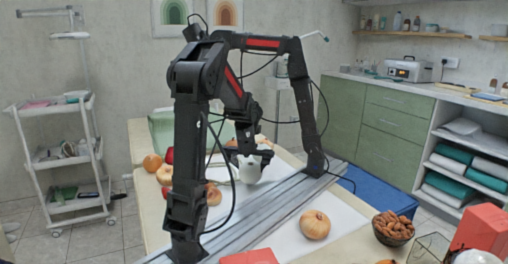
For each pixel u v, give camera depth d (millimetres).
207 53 472
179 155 484
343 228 686
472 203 1605
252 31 2164
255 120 752
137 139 1298
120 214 1787
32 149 1711
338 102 2456
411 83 1921
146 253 613
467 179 1543
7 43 1447
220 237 599
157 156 966
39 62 1569
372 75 2304
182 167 485
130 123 1551
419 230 1631
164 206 777
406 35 2182
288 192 784
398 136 1923
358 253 600
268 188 805
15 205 1757
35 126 1677
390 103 1946
